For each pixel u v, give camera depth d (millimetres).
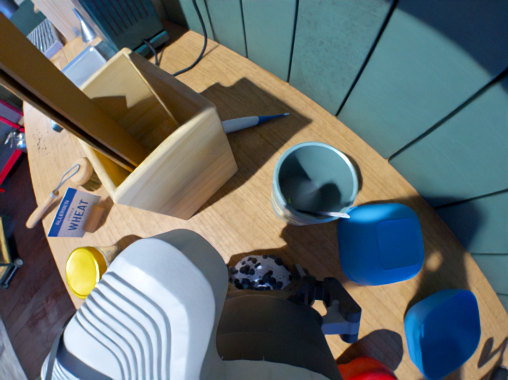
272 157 242
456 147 121
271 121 256
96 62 314
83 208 230
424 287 172
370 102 176
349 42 143
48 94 58
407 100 138
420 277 177
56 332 1081
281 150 243
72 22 419
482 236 136
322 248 206
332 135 238
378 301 180
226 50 309
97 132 91
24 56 56
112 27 240
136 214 249
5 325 1154
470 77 78
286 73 249
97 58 319
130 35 273
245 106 268
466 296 132
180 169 144
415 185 196
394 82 137
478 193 122
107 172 120
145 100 223
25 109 398
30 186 1508
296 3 148
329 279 144
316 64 196
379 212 168
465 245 166
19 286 1239
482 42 56
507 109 65
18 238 1375
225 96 278
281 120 254
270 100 265
